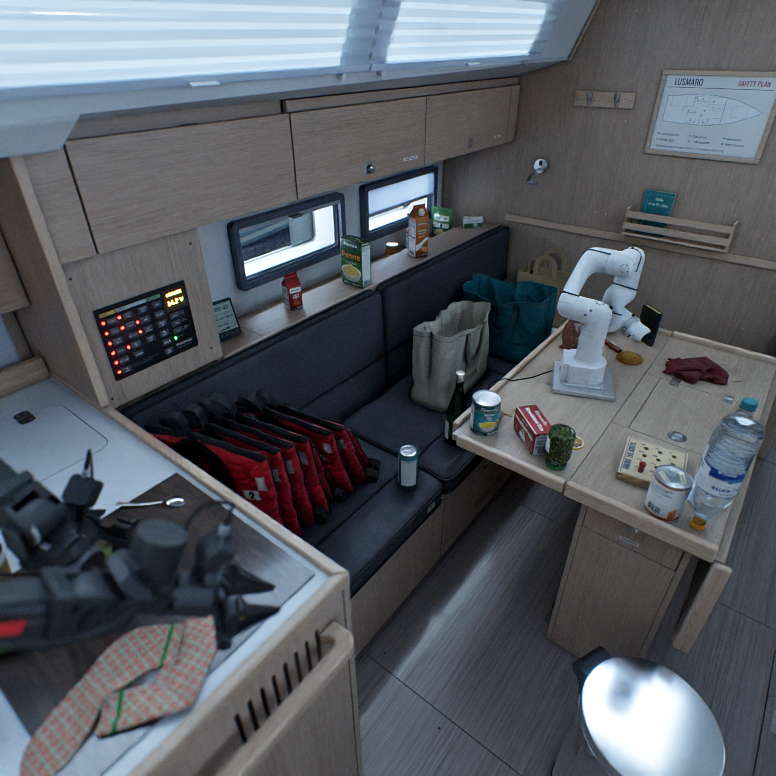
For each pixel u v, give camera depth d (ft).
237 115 4.718
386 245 8.500
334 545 5.121
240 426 4.152
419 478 5.929
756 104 6.597
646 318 6.658
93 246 4.013
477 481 6.872
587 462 4.849
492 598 6.327
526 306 7.461
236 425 4.144
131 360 4.626
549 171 8.537
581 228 8.581
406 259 8.015
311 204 7.299
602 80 7.532
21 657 2.712
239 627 2.353
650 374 6.123
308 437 4.598
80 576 2.021
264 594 3.013
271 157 5.020
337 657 2.933
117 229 4.112
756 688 5.427
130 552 2.126
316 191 5.614
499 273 9.474
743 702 5.313
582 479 4.661
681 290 8.074
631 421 5.369
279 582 3.080
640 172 7.732
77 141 3.696
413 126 6.521
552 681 5.500
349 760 4.169
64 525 2.656
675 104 7.111
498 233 9.066
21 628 1.790
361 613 5.380
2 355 4.942
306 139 5.278
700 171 7.272
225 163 4.658
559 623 5.651
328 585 3.000
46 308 4.261
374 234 8.603
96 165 3.843
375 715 5.233
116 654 2.712
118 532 2.921
